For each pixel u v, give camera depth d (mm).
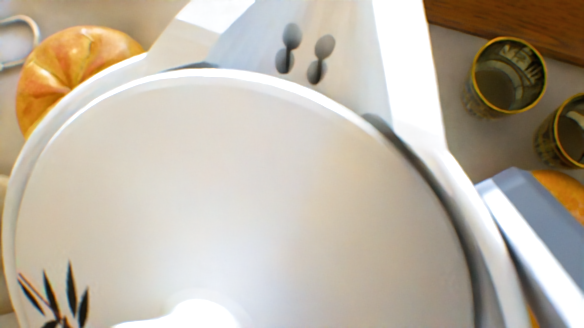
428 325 96
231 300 97
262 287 96
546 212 78
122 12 465
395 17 89
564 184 393
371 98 91
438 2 440
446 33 450
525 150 439
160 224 98
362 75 93
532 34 435
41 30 467
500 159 439
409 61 87
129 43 429
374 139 91
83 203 103
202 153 95
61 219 105
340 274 94
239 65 98
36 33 460
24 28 468
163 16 463
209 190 95
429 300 95
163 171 97
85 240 104
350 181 92
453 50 449
